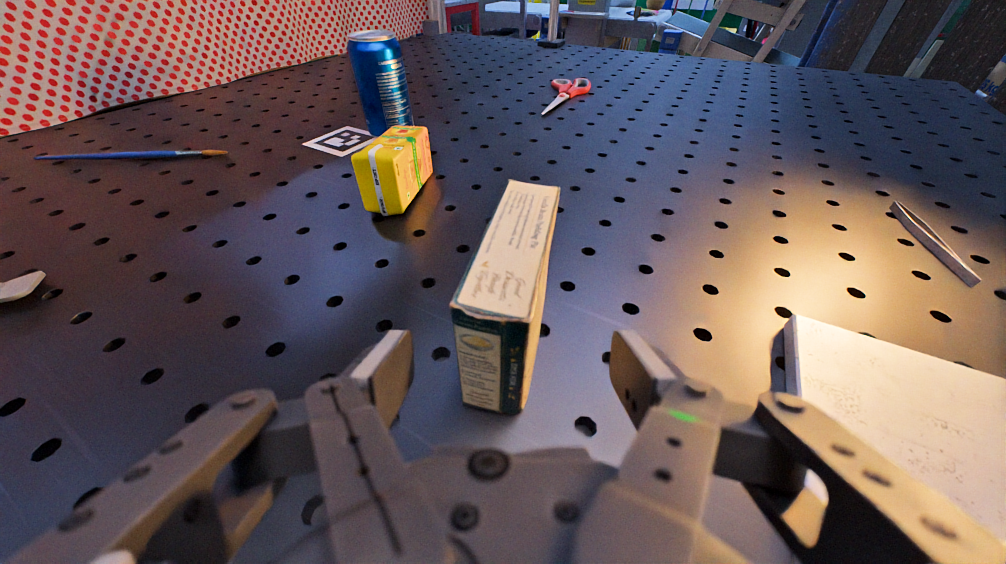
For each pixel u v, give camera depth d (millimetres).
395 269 288
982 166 422
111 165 429
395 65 419
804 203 361
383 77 418
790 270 286
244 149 463
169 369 219
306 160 439
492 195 375
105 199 370
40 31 508
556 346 231
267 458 81
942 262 293
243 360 224
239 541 72
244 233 325
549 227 178
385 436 62
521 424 193
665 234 322
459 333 150
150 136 504
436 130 511
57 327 244
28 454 182
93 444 186
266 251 305
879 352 211
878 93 638
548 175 408
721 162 432
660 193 377
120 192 381
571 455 67
